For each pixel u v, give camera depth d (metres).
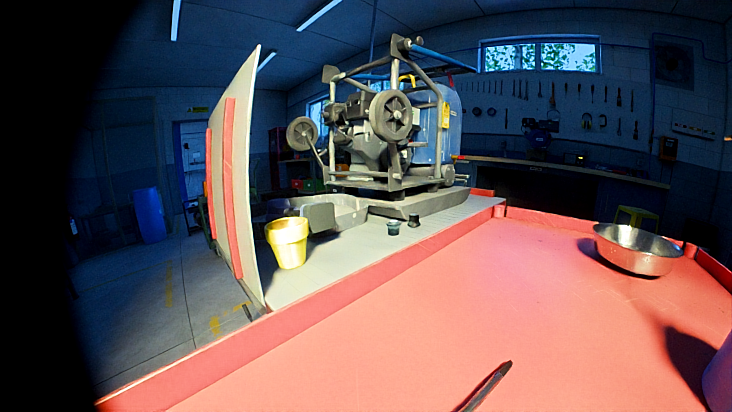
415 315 0.188
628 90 1.870
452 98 1.011
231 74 3.123
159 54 1.483
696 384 0.091
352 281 0.198
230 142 0.308
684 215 1.889
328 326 0.164
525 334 0.167
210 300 1.136
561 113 2.361
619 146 2.123
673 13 1.242
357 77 0.914
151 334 0.694
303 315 0.155
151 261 1.418
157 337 0.697
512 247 0.344
